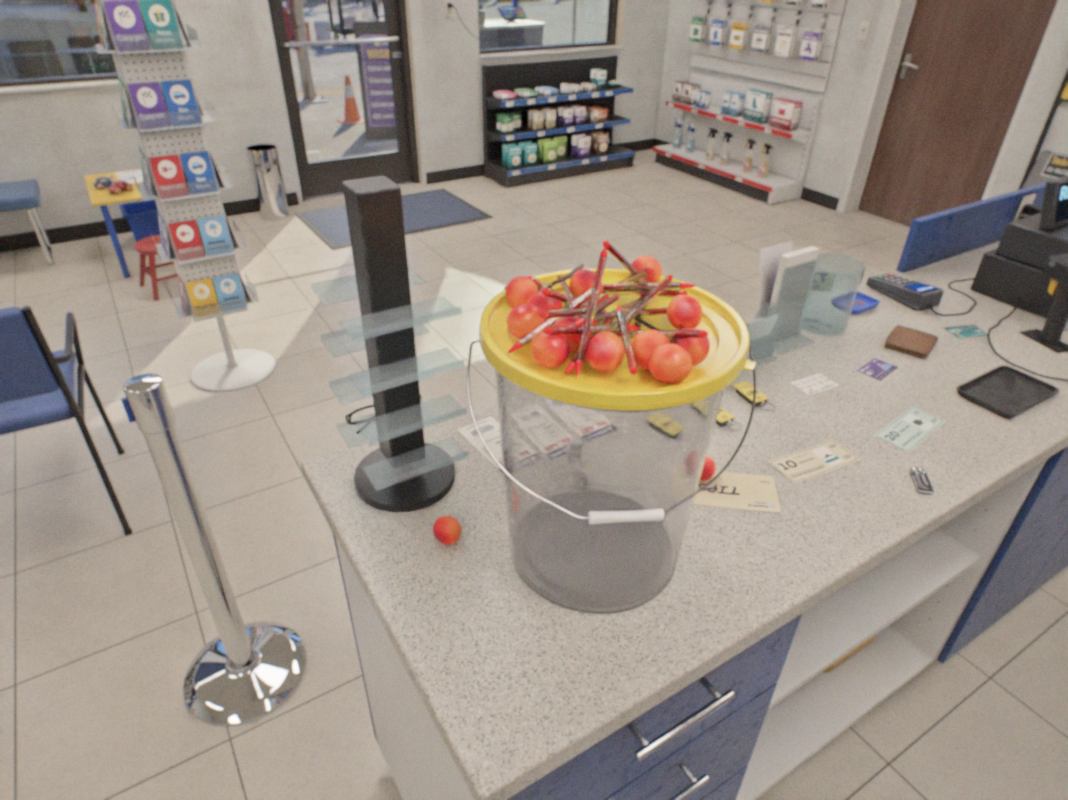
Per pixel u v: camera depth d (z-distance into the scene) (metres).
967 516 1.615
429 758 1.062
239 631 1.768
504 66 5.387
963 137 4.446
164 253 2.770
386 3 4.904
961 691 1.868
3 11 7.595
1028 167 4.022
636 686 0.849
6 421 2.038
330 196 5.300
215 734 1.738
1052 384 1.448
